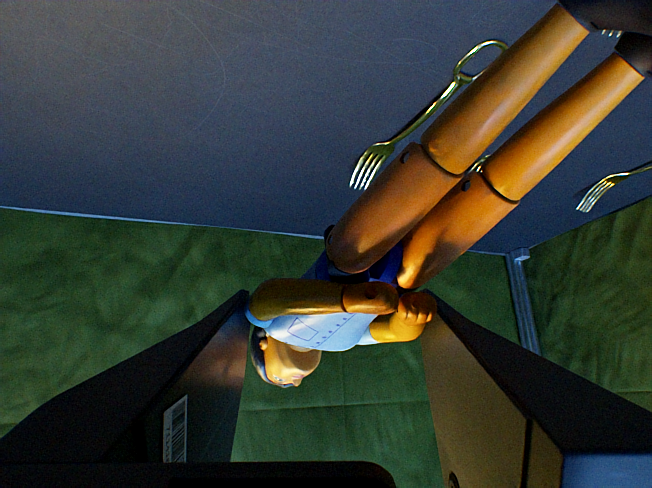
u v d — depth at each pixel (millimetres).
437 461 603
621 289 591
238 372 121
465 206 96
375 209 93
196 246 575
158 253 558
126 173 447
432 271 109
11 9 259
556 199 558
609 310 602
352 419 582
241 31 282
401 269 111
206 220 571
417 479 581
